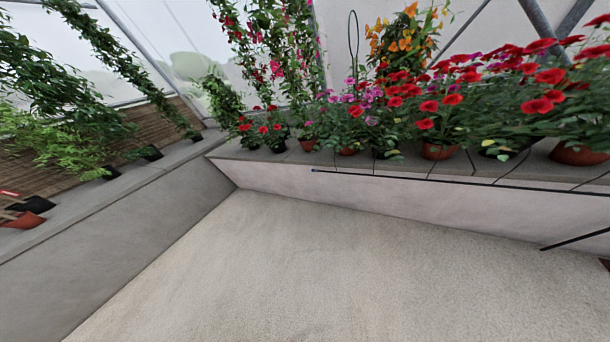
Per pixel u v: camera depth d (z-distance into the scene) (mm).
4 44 1018
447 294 852
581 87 494
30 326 971
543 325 702
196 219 1748
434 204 992
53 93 1132
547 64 499
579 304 728
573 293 758
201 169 1708
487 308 779
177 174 1520
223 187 1975
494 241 1003
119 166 1752
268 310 968
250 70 1081
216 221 1723
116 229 1224
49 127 1167
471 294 831
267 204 1766
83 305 1142
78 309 1125
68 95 1151
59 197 1397
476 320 756
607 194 560
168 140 2096
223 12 910
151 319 1071
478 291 835
